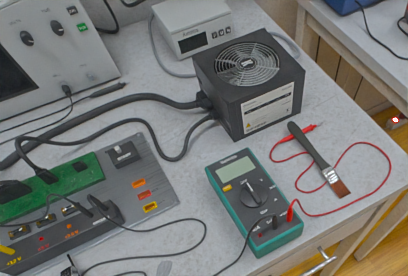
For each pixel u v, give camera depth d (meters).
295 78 0.442
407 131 1.511
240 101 0.423
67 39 0.473
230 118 0.441
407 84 0.574
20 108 0.519
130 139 0.495
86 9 0.584
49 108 0.536
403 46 0.620
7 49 0.443
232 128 0.462
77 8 0.447
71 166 0.464
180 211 0.443
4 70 0.462
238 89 0.426
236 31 0.619
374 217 0.598
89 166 0.464
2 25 0.416
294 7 0.814
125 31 0.625
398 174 0.464
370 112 1.519
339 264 0.955
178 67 0.576
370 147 0.487
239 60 0.452
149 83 0.559
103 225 0.407
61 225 0.401
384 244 1.257
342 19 0.662
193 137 0.502
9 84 0.481
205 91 0.492
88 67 0.521
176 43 0.549
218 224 0.433
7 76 0.470
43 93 0.518
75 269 0.389
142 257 0.411
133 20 0.640
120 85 0.546
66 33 0.466
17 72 0.473
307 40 0.811
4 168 0.471
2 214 0.431
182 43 0.554
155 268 0.407
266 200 0.398
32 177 0.457
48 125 0.516
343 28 0.649
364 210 0.450
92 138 0.499
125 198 0.448
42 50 0.468
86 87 0.546
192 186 0.461
